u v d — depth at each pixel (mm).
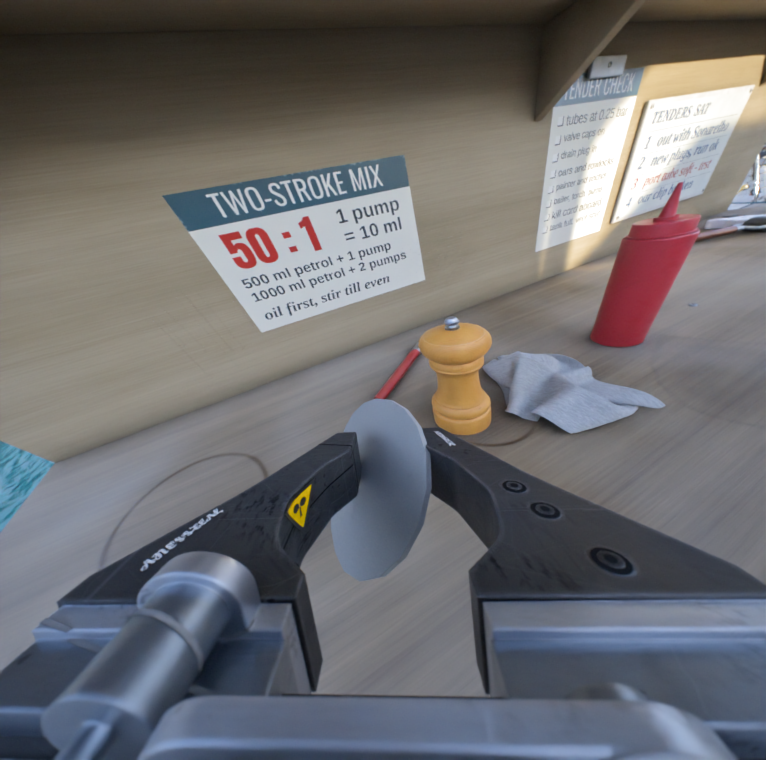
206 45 234
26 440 335
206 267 320
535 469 213
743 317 330
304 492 77
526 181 452
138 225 276
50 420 335
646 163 544
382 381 372
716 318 340
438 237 436
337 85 285
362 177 341
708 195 729
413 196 383
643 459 202
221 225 305
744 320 325
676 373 272
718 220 665
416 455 98
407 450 103
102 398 347
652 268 259
